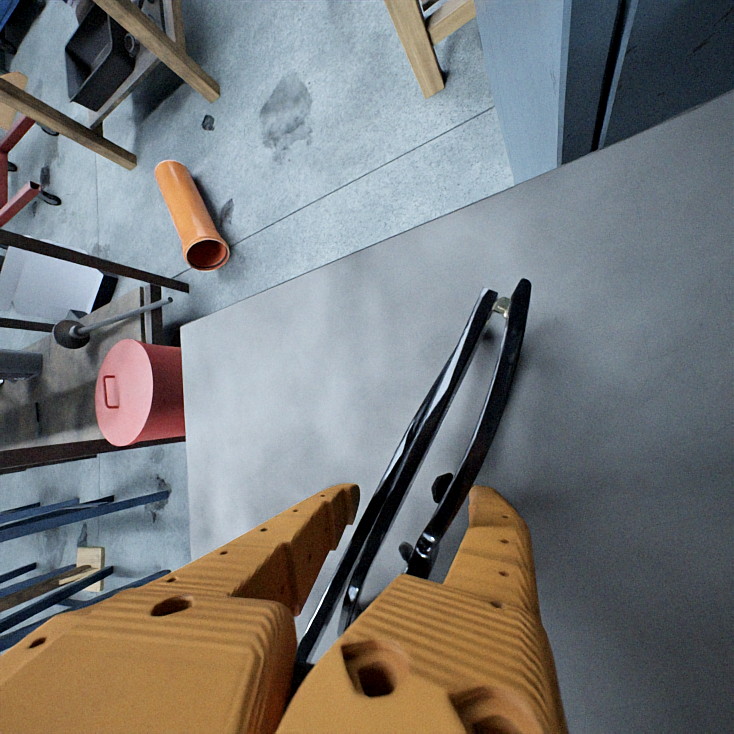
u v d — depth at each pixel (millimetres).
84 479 1959
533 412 109
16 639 1215
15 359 1801
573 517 102
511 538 68
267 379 165
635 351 98
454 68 1096
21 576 2177
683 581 90
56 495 2089
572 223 109
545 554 104
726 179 93
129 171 2037
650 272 98
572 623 100
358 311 144
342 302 149
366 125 1242
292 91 1441
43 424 1812
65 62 1755
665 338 95
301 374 156
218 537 172
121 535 1737
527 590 54
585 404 103
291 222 1375
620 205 103
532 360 111
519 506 109
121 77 1654
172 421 1085
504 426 113
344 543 138
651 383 96
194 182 1626
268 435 162
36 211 2635
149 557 1614
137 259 1910
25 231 2701
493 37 450
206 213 1511
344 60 1319
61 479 2081
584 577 99
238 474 169
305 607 144
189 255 1495
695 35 133
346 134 1282
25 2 3040
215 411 181
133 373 1034
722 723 85
